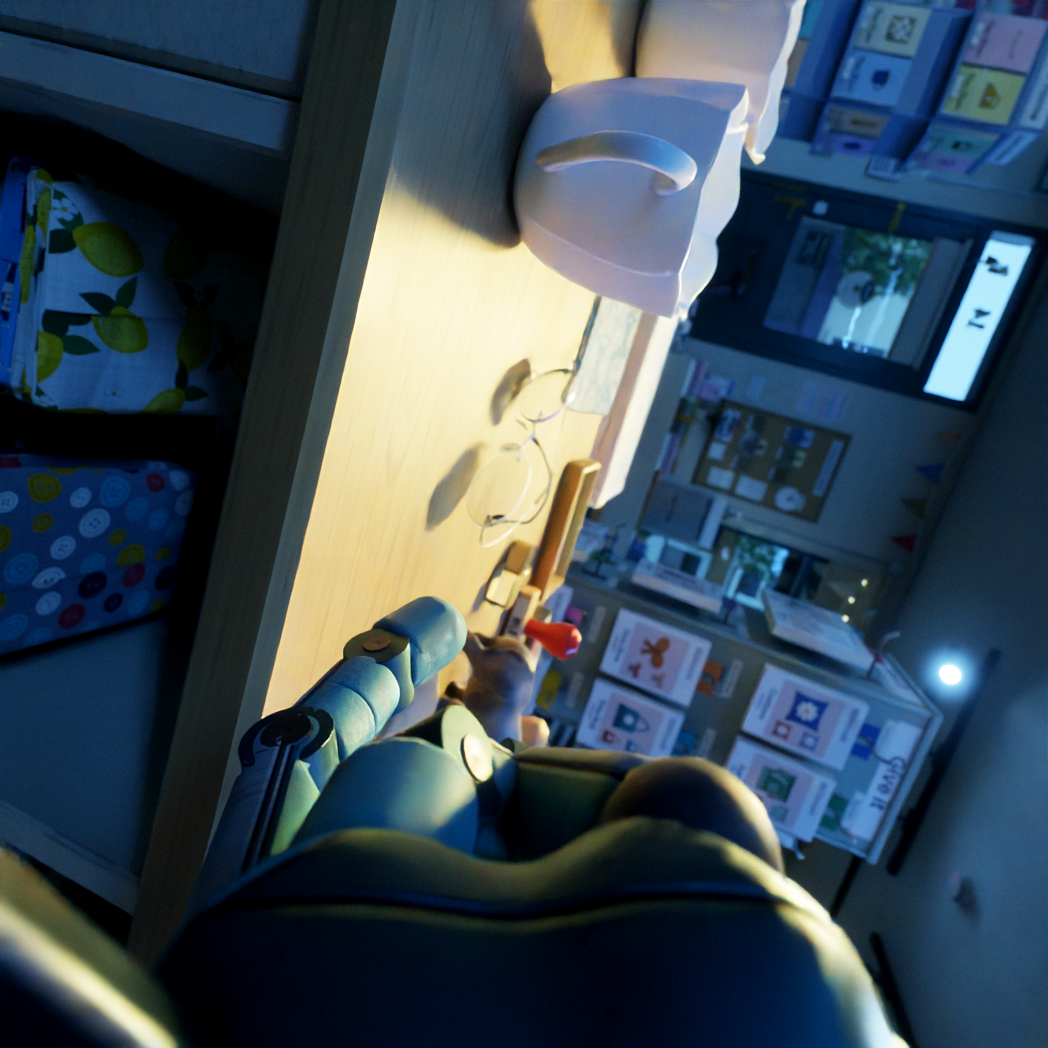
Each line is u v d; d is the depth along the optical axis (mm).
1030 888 2090
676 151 185
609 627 1146
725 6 307
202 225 343
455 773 81
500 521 306
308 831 69
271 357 182
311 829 68
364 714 139
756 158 373
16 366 278
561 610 1112
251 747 122
